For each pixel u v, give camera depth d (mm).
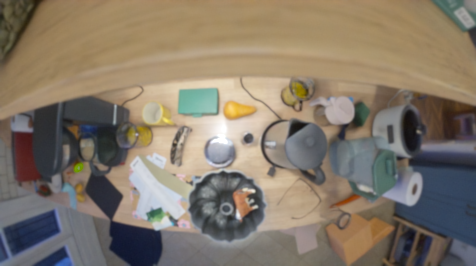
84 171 563
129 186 561
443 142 893
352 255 1048
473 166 498
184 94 505
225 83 583
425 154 1238
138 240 1398
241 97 580
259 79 584
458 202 527
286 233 1311
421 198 1004
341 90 582
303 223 552
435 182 856
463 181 520
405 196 333
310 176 443
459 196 533
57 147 245
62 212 1012
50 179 244
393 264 1202
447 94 56
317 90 582
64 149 271
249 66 54
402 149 405
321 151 353
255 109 556
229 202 469
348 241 1060
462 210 460
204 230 477
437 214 744
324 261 1385
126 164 566
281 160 413
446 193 693
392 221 1399
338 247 1168
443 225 630
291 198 558
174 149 521
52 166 238
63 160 269
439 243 602
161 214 551
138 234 1400
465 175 506
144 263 1374
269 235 1414
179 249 1403
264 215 459
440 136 1464
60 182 541
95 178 559
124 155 538
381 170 317
